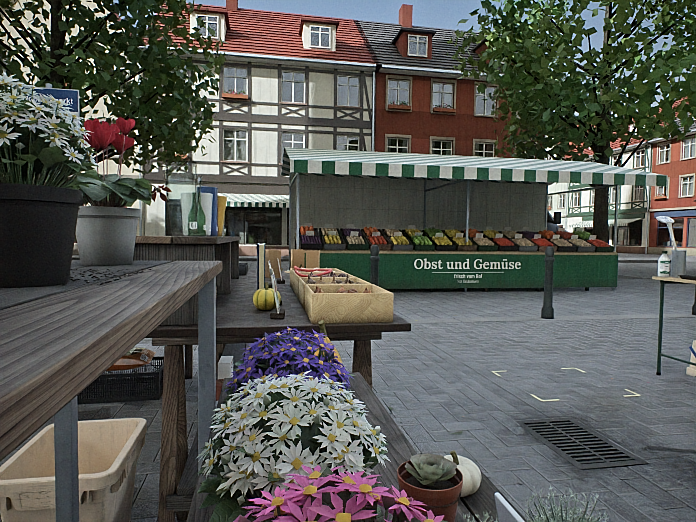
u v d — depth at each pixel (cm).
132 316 30.9
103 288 46.0
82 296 39.9
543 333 509.7
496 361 390.1
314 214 1085.2
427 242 879.3
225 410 35.6
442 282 883.2
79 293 41.9
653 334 512.1
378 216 1113.2
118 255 80.7
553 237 966.7
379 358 394.7
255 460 30.8
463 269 889.6
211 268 78.8
